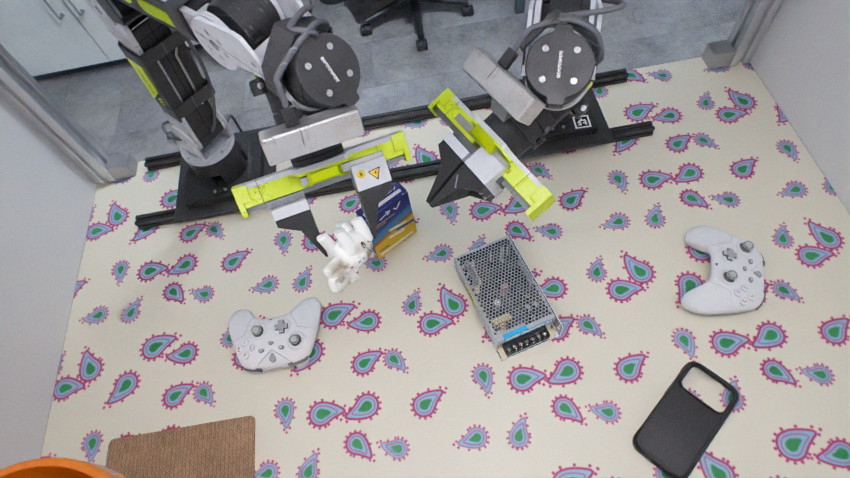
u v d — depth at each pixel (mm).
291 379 804
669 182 903
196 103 790
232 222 962
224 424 778
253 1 476
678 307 794
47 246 880
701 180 898
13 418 752
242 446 759
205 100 800
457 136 590
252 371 791
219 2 470
